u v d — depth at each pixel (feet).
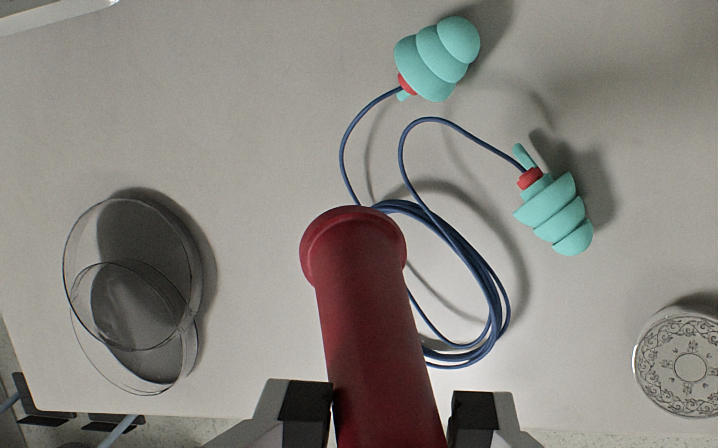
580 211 0.840
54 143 1.186
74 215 1.224
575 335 0.964
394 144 0.967
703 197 0.846
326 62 0.963
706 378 0.871
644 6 0.802
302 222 1.061
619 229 0.895
